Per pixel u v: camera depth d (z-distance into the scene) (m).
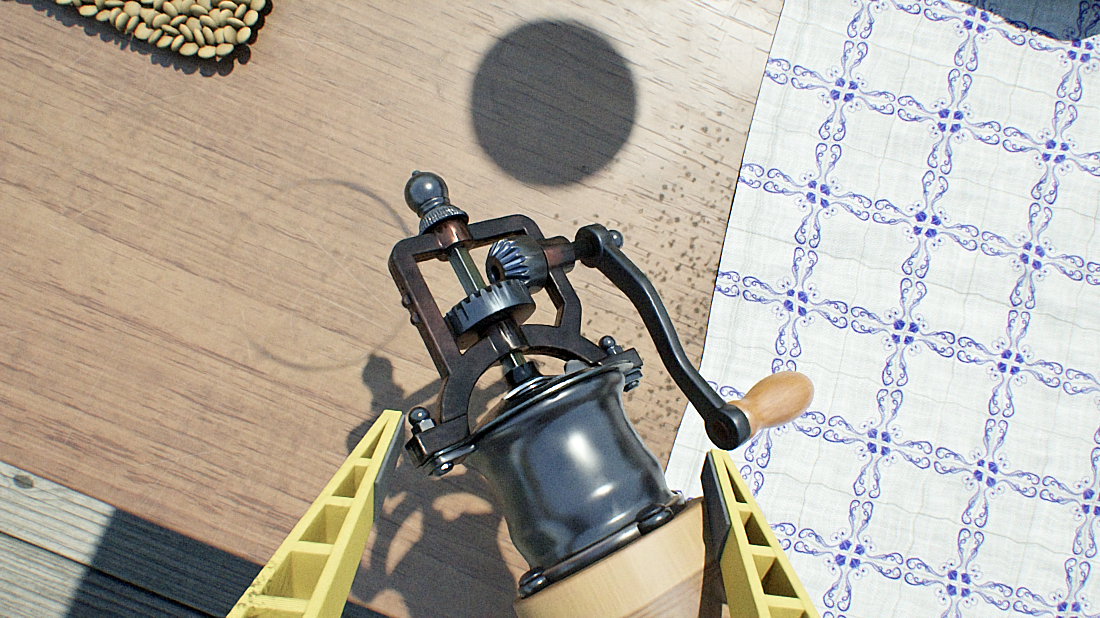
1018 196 0.323
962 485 0.312
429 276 0.306
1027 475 0.314
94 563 1.095
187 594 1.100
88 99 0.302
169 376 0.297
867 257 0.316
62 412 0.294
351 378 0.301
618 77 0.317
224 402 0.298
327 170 0.306
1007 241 0.321
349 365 0.302
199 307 0.300
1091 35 0.330
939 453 0.313
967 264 0.318
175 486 0.294
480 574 0.299
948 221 0.319
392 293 0.305
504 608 0.299
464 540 0.300
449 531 0.300
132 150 0.302
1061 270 0.321
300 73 0.308
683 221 0.314
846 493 0.309
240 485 0.296
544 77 0.315
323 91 0.308
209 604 1.103
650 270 0.312
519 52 0.315
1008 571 0.312
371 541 0.298
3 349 0.294
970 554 0.311
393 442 0.166
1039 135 0.325
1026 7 0.329
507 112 0.313
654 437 0.307
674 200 0.315
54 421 0.293
